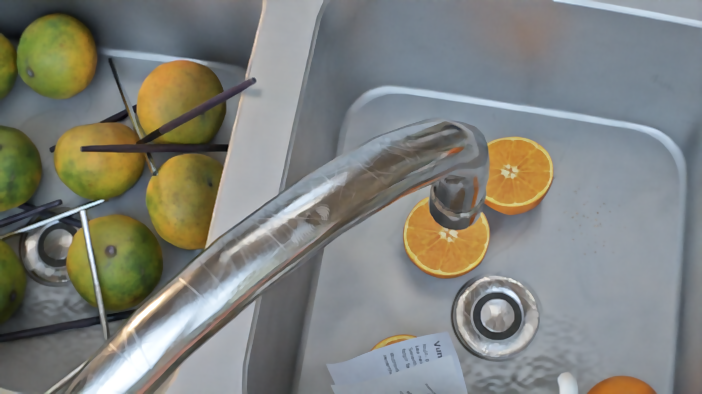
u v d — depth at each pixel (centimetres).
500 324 77.7
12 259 75.2
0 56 81.1
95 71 87.2
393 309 78.7
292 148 66.6
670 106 80.2
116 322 78.7
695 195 79.2
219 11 79.6
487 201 78.3
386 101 85.4
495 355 77.0
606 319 78.0
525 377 76.4
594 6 70.3
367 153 31.4
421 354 73.7
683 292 78.0
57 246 80.8
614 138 83.8
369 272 79.9
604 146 83.5
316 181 30.2
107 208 82.3
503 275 79.5
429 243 77.3
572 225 81.0
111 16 82.7
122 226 75.6
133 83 86.7
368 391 71.3
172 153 84.1
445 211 42.1
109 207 82.4
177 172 75.3
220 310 28.9
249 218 29.8
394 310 78.7
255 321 62.2
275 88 67.9
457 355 77.2
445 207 41.8
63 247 80.8
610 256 79.9
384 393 71.4
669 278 79.1
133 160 77.8
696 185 79.3
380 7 75.2
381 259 80.3
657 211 81.3
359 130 84.5
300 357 77.3
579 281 79.2
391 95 85.6
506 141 81.1
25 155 78.7
